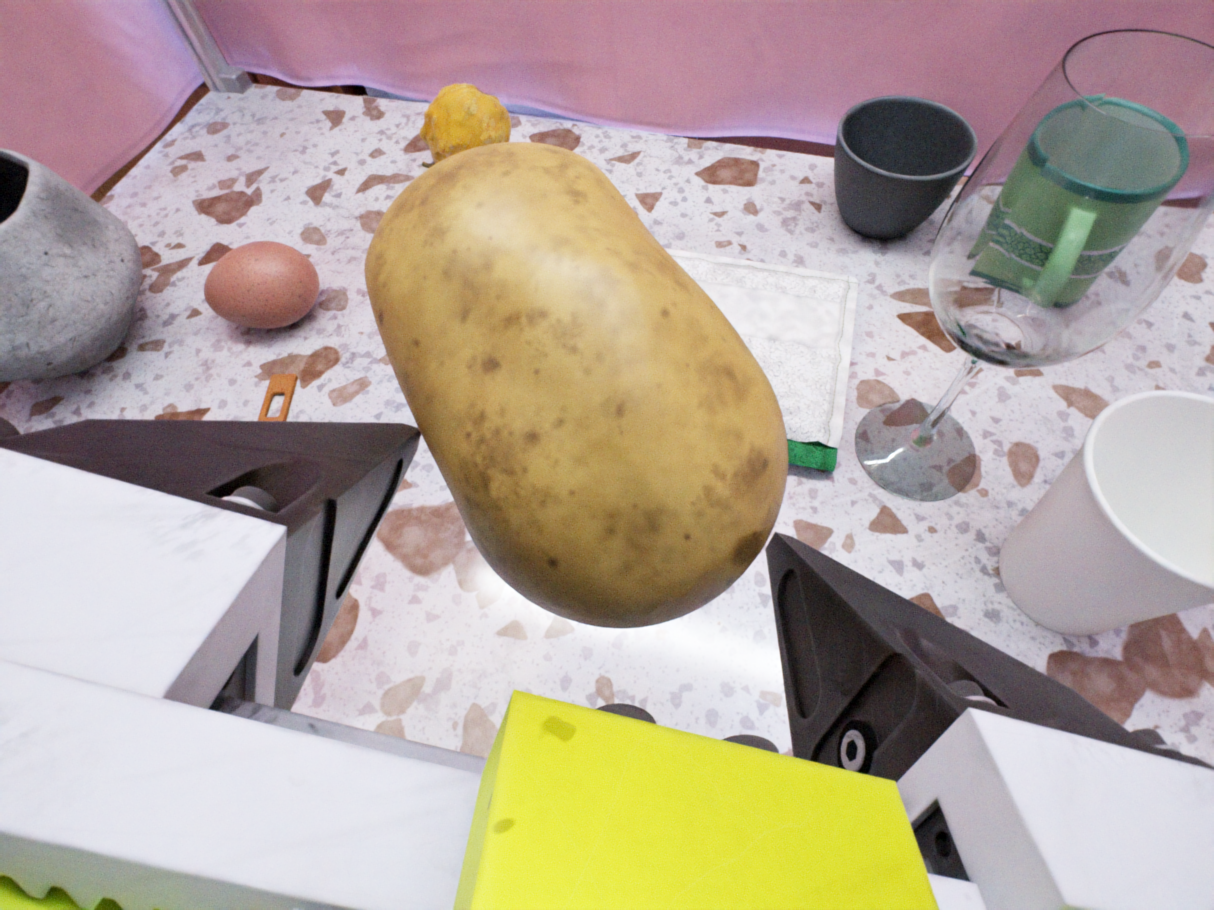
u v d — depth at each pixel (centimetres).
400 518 38.9
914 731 7.9
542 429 9.6
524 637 34.9
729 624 34.6
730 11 46.5
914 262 46.7
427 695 33.7
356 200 54.1
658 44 49.7
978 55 43.8
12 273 37.0
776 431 11.1
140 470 6.8
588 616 11.2
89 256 40.3
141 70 58.3
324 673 34.6
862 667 9.3
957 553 35.7
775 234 49.0
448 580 36.8
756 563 36.2
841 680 9.8
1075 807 6.4
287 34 59.2
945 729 7.4
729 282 43.7
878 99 45.5
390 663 34.6
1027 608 33.3
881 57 47.1
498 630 35.2
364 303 48.1
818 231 48.9
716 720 32.2
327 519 8.0
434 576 37.0
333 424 11.0
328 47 60.1
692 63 50.2
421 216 10.6
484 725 32.8
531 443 9.7
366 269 11.4
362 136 58.6
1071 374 41.1
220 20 61.4
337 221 52.9
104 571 5.3
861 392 41.4
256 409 43.8
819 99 51.1
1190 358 41.1
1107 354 41.7
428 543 38.0
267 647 6.8
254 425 9.6
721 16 46.9
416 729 32.9
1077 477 27.2
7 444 6.4
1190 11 39.1
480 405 10.0
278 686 7.7
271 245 43.7
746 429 10.4
